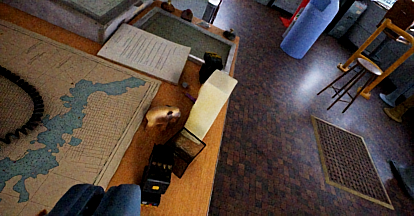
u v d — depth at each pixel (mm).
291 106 2929
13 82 594
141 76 785
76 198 79
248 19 4514
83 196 81
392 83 4778
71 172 501
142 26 1005
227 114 2369
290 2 5524
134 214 84
